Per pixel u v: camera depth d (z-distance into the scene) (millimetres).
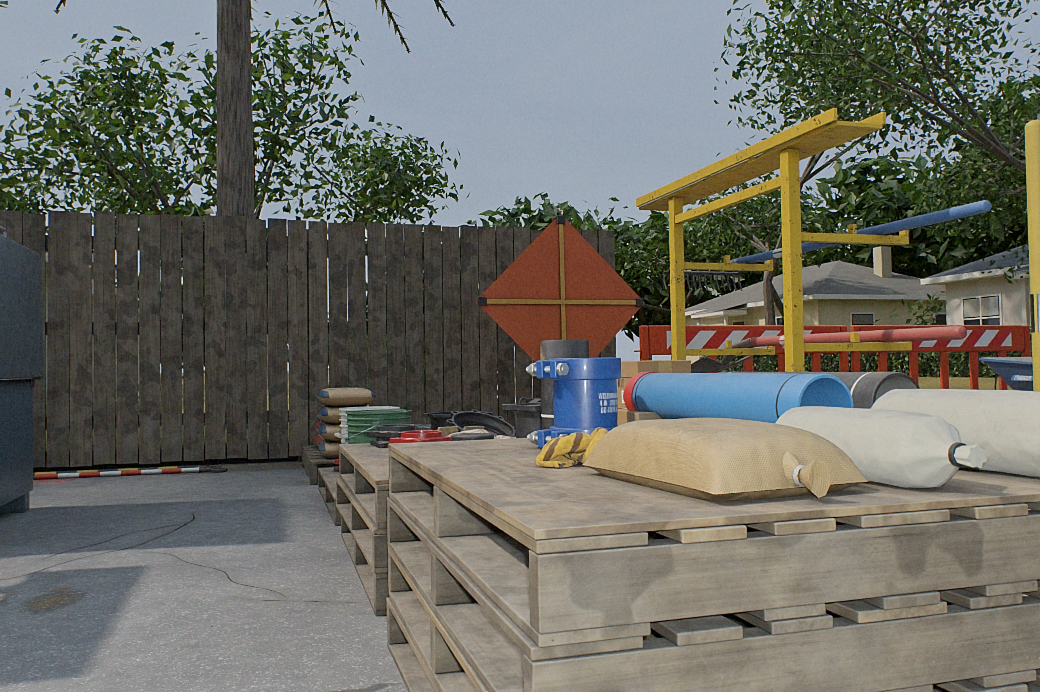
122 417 5997
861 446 1274
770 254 3103
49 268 5898
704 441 1191
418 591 1704
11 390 4029
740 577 1049
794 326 2457
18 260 4062
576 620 986
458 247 6731
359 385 6474
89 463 5927
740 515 1057
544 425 2127
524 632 1029
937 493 1203
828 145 2448
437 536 1551
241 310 6249
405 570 1859
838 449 1229
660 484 1259
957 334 2270
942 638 1134
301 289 6376
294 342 6349
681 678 1025
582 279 6246
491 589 1179
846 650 1092
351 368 6462
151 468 5876
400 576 2109
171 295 6116
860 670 1097
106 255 6004
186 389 6123
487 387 6760
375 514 2396
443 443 2115
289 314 6345
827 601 1083
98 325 5974
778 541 1065
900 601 1109
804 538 1076
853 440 1291
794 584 1070
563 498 1209
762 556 1058
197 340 6156
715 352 3197
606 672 999
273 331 6309
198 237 6182
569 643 986
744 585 1050
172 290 6119
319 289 6414
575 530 995
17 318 4004
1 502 3866
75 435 5908
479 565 1318
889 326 7558
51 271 5901
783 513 1075
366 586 2643
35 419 5841
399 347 6571
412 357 6597
